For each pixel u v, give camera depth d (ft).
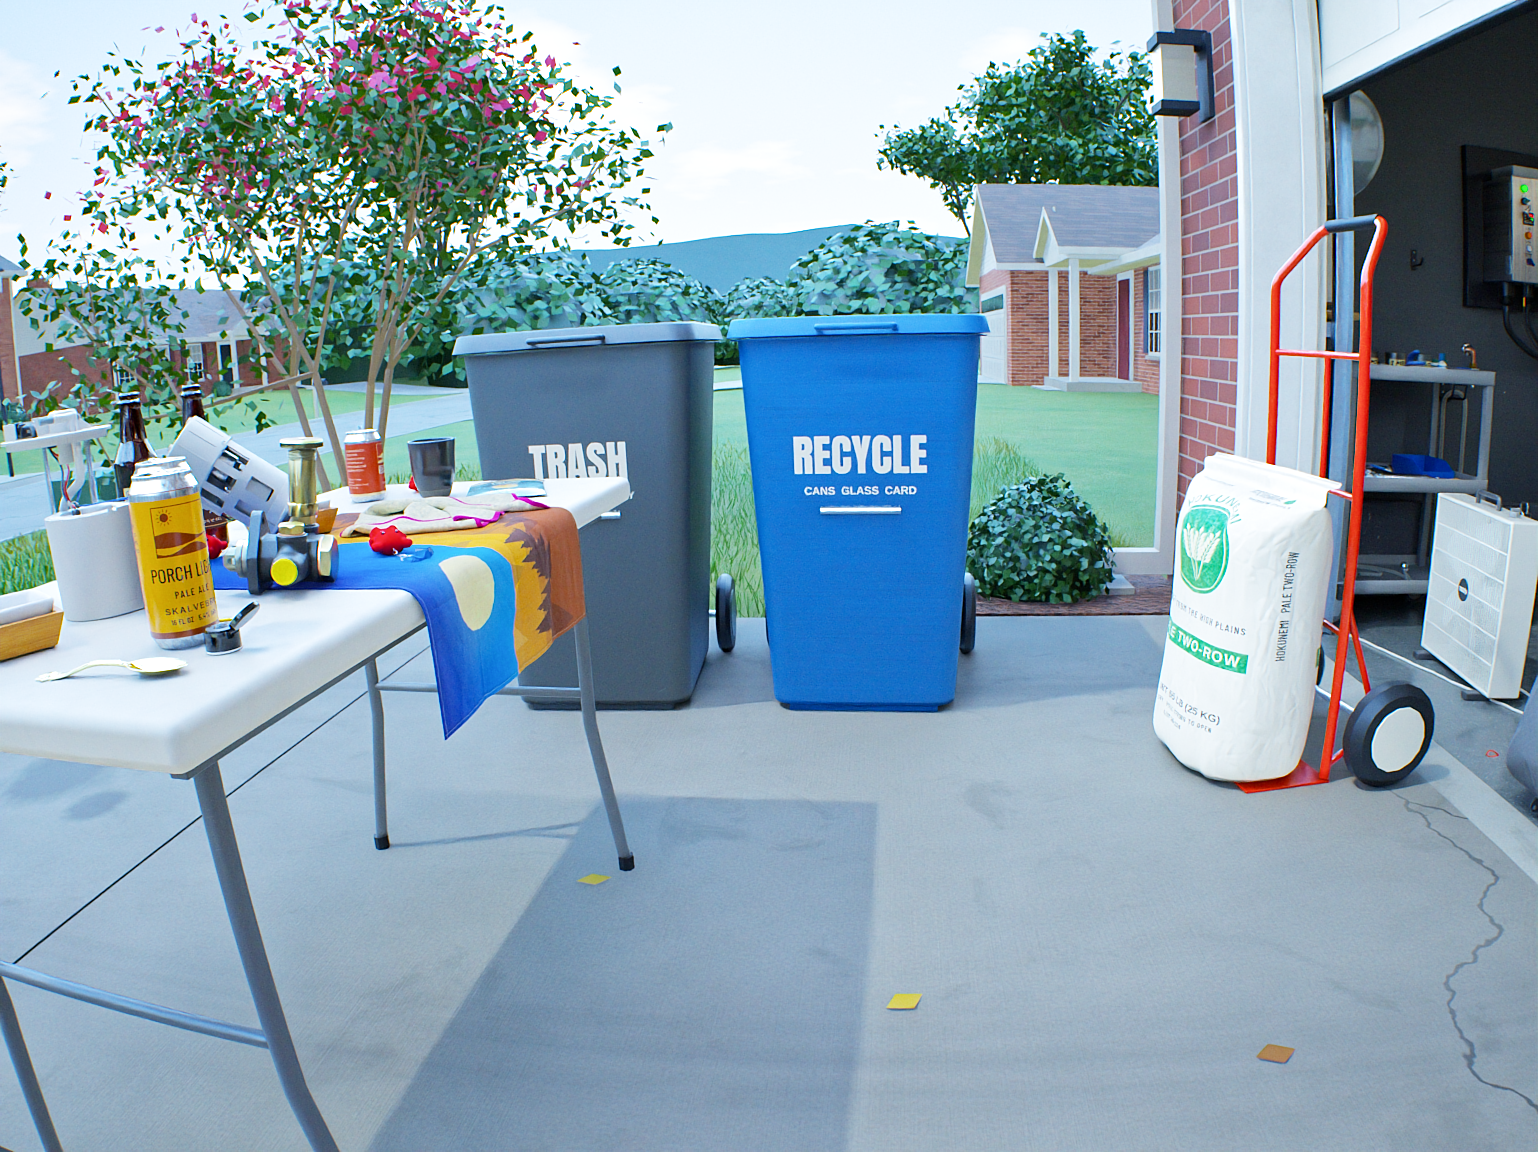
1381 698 6.317
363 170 16.207
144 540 2.532
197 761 2.151
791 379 7.828
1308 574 6.232
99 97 15.016
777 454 8.035
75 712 2.143
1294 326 9.171
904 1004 4.696
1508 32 9.560
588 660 5.814
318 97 14.697
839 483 8.036
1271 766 6.587
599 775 5.979
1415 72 9.945
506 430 8.122
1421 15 6.386
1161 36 9.505
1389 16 6.924
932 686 8.467
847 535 8.162
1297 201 8.841
